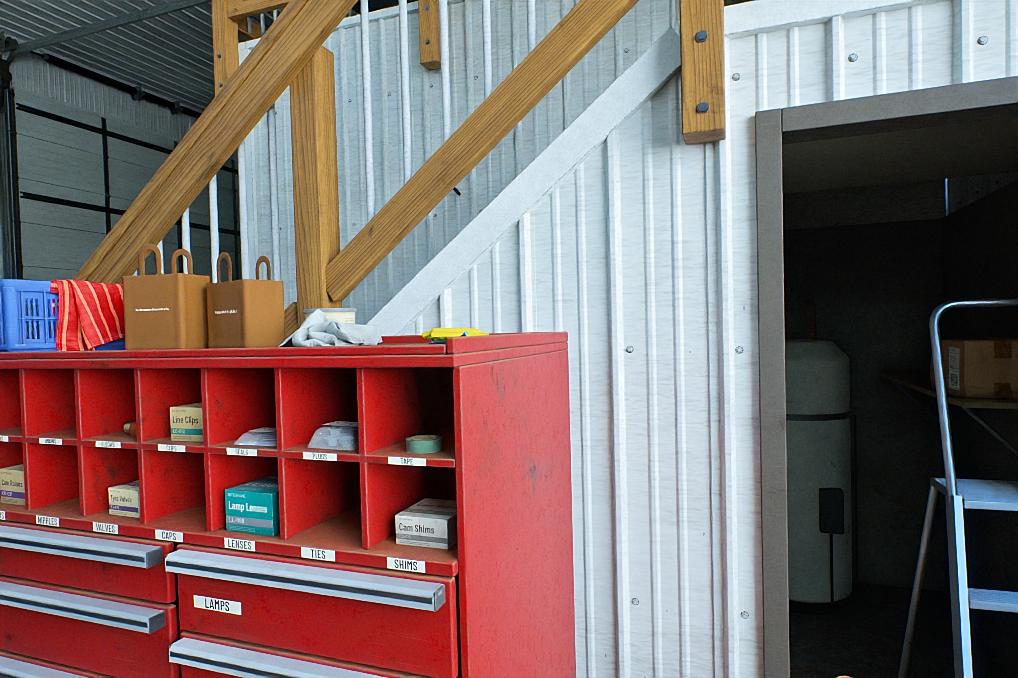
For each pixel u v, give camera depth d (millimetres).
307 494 1038
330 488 1096
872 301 3252
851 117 1304
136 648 1089
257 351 972
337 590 899
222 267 12071
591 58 2674
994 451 2530
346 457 942
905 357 3209
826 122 1321
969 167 2085
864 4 1287
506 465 1033
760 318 1379
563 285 1558
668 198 1462
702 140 1391
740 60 1397
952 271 2991
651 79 1442
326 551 945
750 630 1430
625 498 1517
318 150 1674
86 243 9559
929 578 3205
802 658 2588
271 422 1177
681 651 1483
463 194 2905
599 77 2661
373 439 951
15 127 8637
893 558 3258
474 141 1526
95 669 1128
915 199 3180
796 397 2919
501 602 1002
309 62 1671
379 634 913
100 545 1076
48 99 9116
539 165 1543
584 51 1443
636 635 1523
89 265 1925
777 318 1367
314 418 1058
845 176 2168
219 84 3242
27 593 1151
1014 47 1219
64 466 1265
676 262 1456
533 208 1574
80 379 1145
